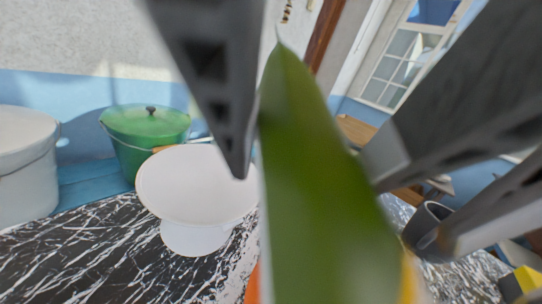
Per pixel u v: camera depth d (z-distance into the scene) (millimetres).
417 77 2121
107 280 188
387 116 2356
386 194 502
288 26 1185
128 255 211
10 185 414
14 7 478
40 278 175
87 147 755
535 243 909
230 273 225
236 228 281
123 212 253
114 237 223
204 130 1146
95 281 184
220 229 246
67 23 552
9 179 407
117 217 245
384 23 2201
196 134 1118
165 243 231
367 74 2418
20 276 173
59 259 191
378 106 2411
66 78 610
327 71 2216
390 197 494
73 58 598
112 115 596
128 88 748
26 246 193
